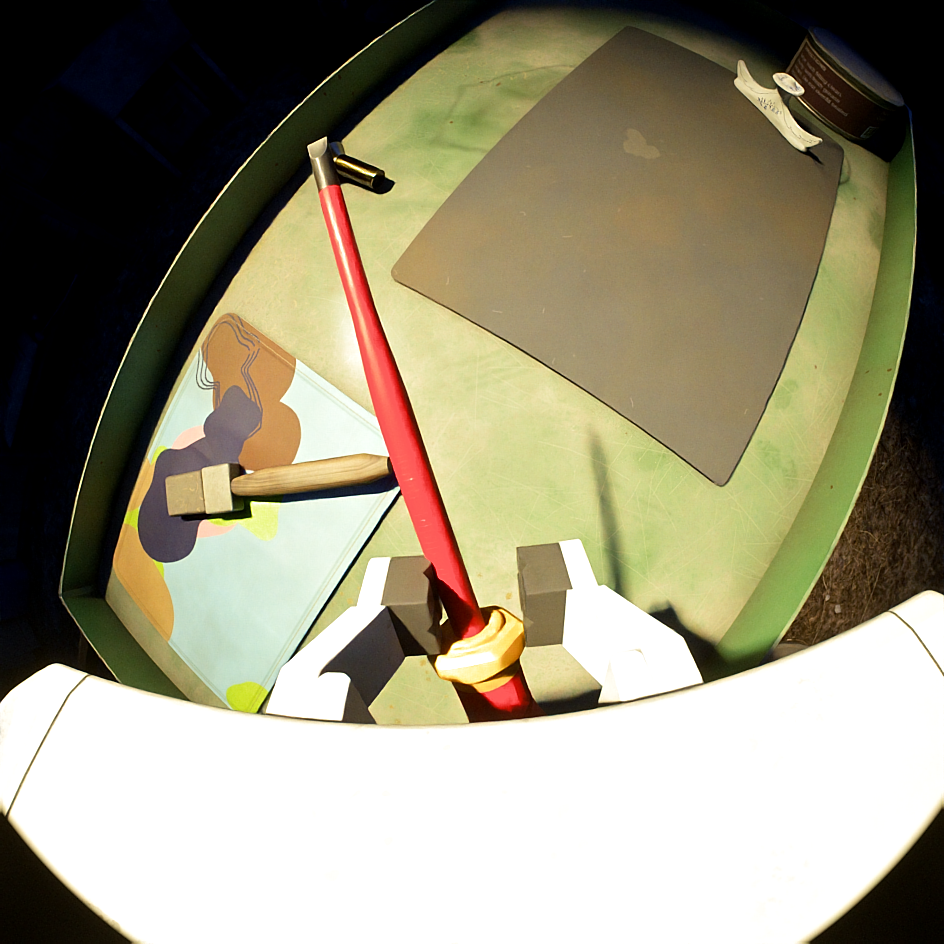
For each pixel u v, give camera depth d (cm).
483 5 22.0
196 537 25.1
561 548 8.5
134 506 26.1
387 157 23.6
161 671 26.3
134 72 62.5
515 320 22.1
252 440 24.4
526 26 22.1
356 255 7.6
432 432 23.1
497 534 22.7
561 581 7.6
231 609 24.7
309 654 6.3
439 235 22.6
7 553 126.0
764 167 19.5
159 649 26.4
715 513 21.1
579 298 21.6
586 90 21.2
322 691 5.6
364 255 23.7
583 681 22.0
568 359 21.7
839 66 11.5
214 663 25.1
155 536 25.8
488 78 22.6
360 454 21.8
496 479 22.7
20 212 61.7
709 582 21.1
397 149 23.5
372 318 7.8
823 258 19.5
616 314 21.3
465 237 22.4
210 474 23.3
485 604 22.8
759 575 20.6
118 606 27.1
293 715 5.2
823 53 11.9
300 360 24.3
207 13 82.1
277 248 24.6
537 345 21.9
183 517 25.3
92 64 44.6
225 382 24.7
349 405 23.5
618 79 20.8
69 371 132.7
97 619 24.9
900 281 15.5
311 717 5.2
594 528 22.0
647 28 20.5
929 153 71.9
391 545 23.5
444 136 23.1
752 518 20.7
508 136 22.0
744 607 20.6
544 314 21.9
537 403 22.4
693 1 19.2
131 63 58.0
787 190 19.3
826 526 16.9
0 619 117.8
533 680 22.4
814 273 19.3
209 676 25.2
